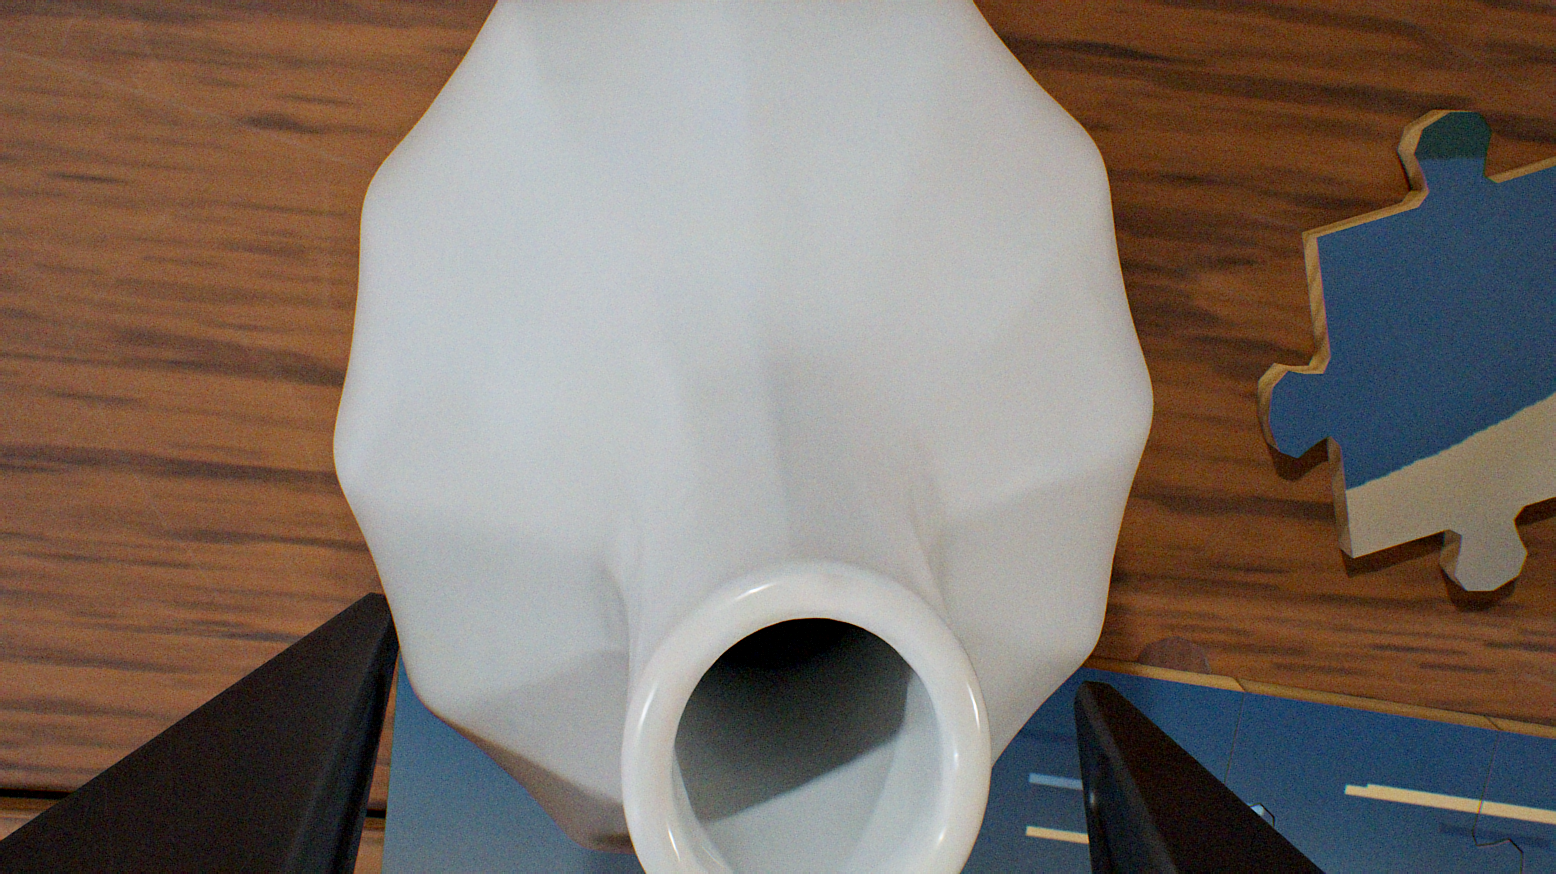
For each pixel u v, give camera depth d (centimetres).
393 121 20.0
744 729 9.3
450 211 11.6
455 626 11.9
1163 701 22.2
